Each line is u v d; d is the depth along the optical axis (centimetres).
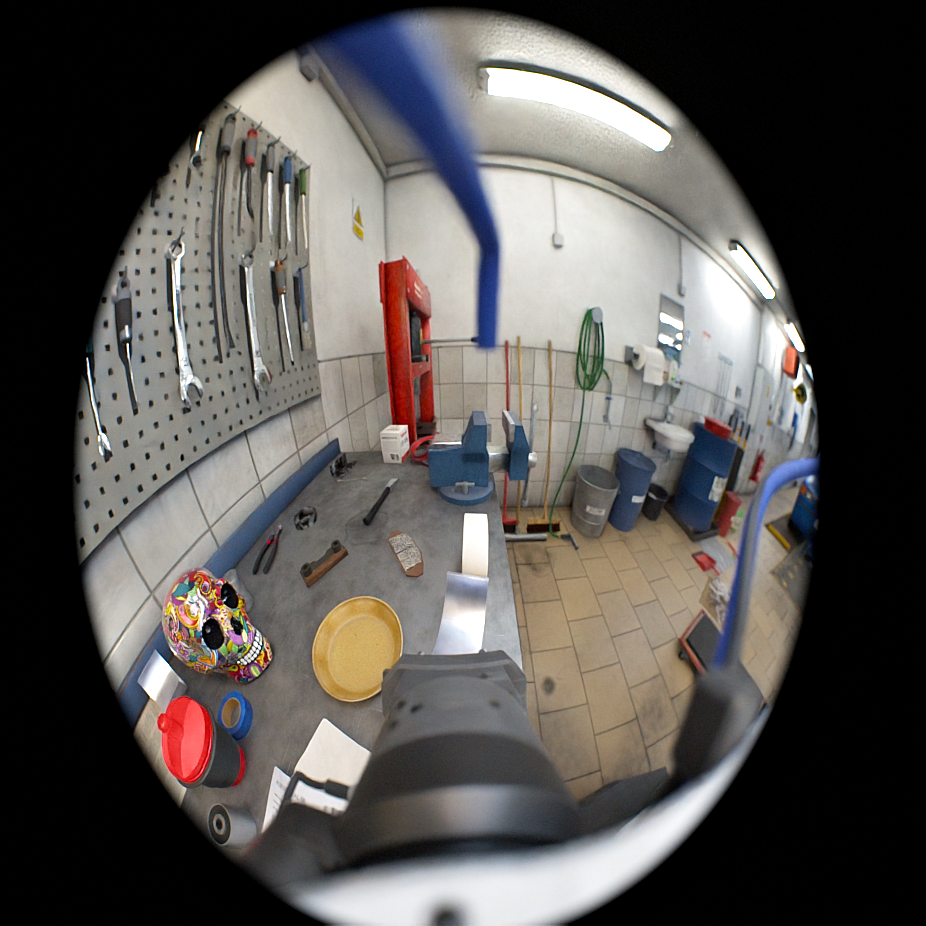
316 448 78.7
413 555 42.3
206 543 30.8
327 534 48.6
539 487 196.3
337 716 19.4
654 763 34.2
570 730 63.5
